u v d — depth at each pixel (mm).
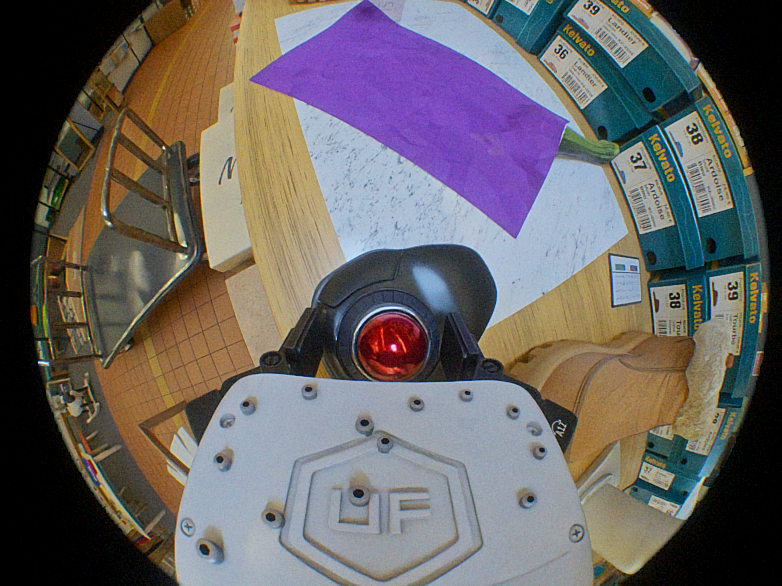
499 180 190
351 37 188
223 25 939
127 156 754
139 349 735
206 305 849
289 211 166
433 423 54
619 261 213
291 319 160
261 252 161
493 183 190
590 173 220
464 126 192
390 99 184
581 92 210
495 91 205
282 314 160
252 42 172
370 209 174
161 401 734
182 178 601
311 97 173
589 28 103
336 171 173
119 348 490
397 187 178
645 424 91
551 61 217
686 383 70
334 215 170
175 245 524
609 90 161
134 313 523
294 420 50
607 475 170
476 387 66
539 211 197
